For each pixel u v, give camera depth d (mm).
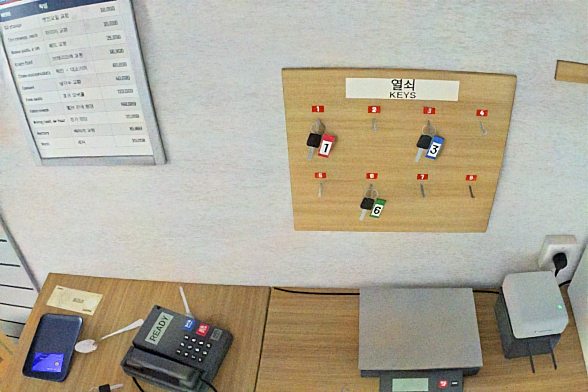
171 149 1038
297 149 994
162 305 1251
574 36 780
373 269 1213
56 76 932
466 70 862
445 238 1128
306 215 1102
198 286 1293
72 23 854
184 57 900
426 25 817
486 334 1117
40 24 856
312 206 1084
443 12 797
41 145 1049
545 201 1032
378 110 920
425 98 893
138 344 1098
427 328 1103
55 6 831
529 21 780
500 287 1117
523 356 1044
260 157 1032
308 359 1114
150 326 1133
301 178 1039
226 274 1273
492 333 1117
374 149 977
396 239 1143
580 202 1022
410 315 1135
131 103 963
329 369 1090
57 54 899
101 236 1231
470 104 890
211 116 979
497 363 1054
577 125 899
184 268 1274
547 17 768
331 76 886
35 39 878
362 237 1148
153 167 1073
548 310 987
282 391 1056
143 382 1083
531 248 1126
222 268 1260
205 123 990
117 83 935
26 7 832
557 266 1073
